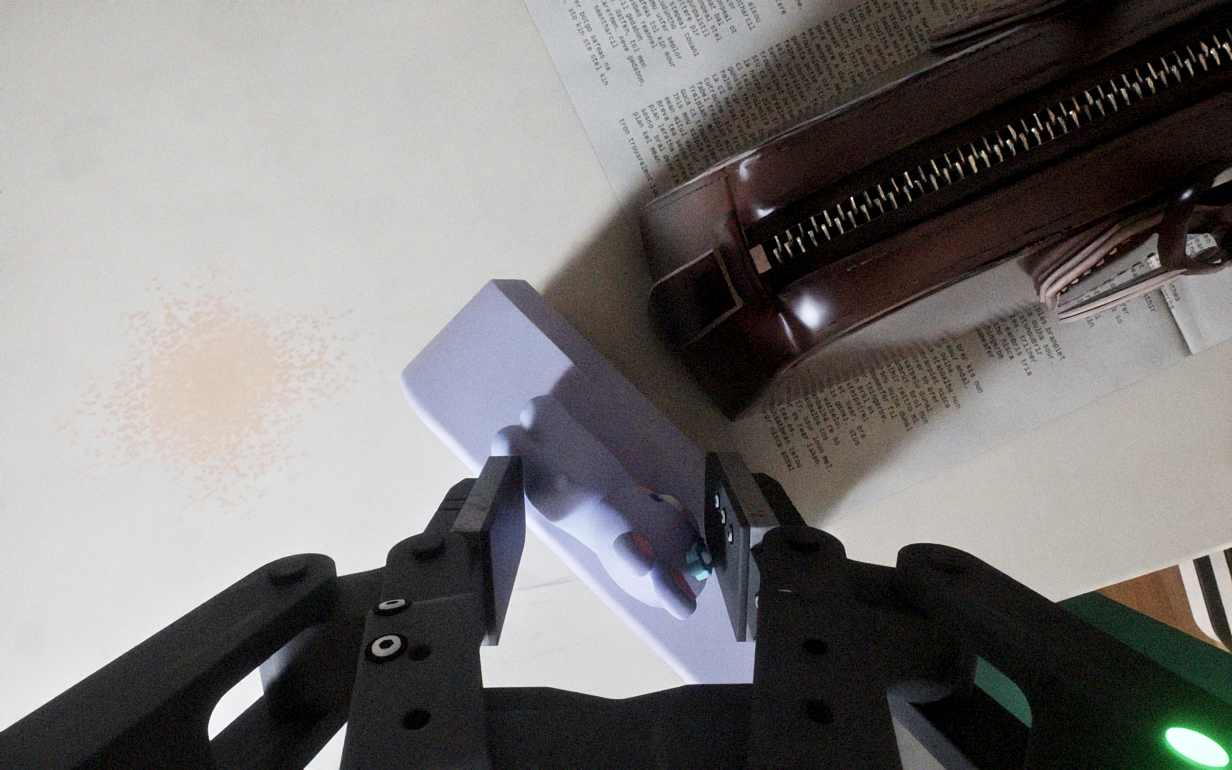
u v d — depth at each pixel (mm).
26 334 235
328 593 85
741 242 135
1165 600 954
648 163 229
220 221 234
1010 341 225
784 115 228
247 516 232
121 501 234
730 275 141
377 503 231
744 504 107
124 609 233
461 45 232
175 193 234
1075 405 224
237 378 232
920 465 225
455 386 152
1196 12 115
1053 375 224
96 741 58
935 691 84
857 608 68
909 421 225
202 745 67
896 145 119
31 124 236
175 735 64
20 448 235
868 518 226
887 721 53
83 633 233
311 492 232
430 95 232
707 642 150
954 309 143
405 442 231
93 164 235
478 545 100
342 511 231
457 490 124
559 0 230
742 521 101
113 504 234
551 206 230
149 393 234
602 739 58
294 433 232
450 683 58
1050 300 153
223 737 82
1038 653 67
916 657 83
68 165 235
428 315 231
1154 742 56
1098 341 224
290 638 79
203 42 234
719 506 118
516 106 231
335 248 232
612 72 229
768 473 227
